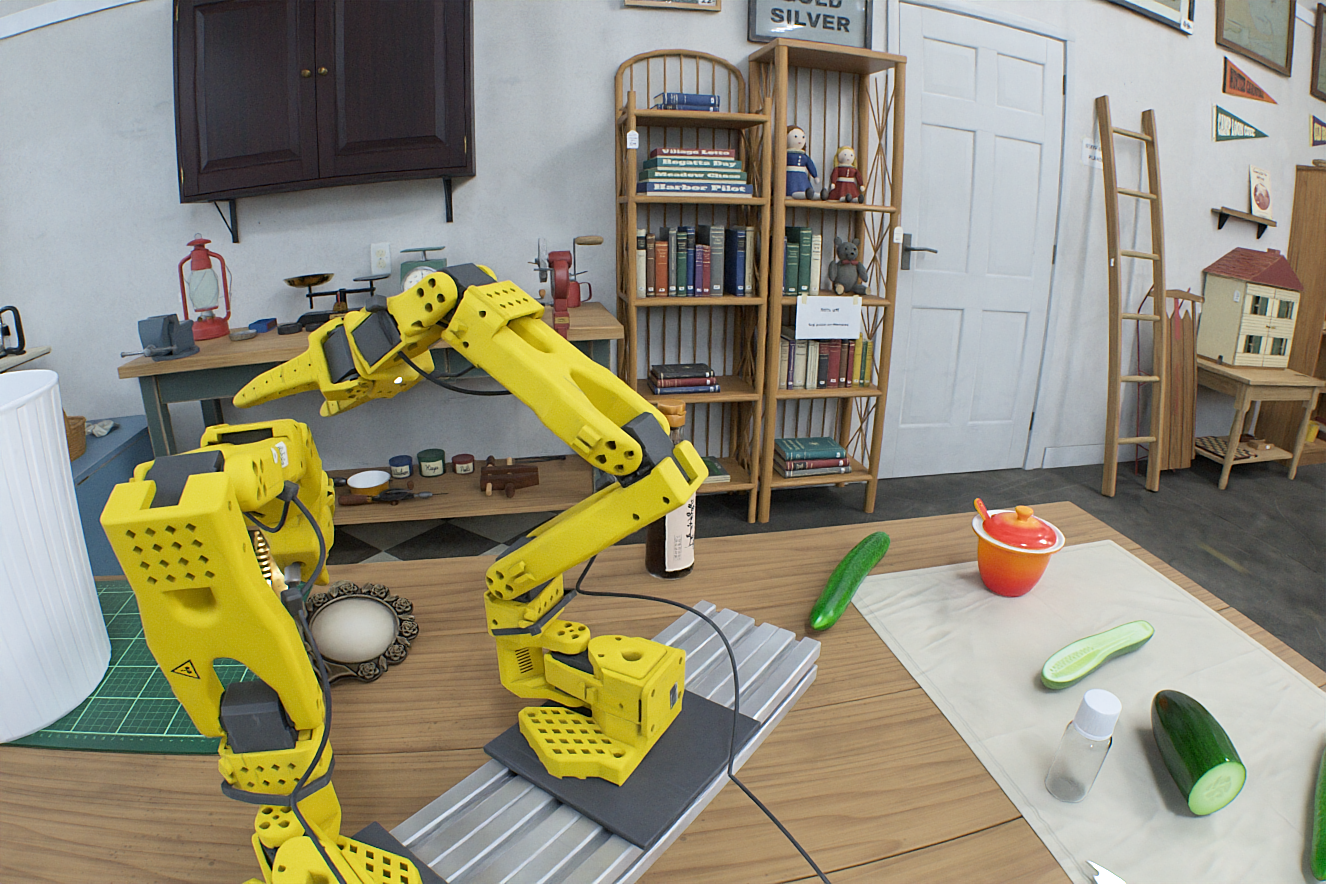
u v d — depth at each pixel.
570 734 0.435
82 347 2.213
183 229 2.152
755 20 2.200
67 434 1.769
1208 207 2.809
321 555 0.307
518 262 2.434
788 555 0.795
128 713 0.500
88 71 1.848
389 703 0.550
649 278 2.286
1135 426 3.207
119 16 1.801
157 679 0.548
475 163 2.240
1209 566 2.177
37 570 0.449
